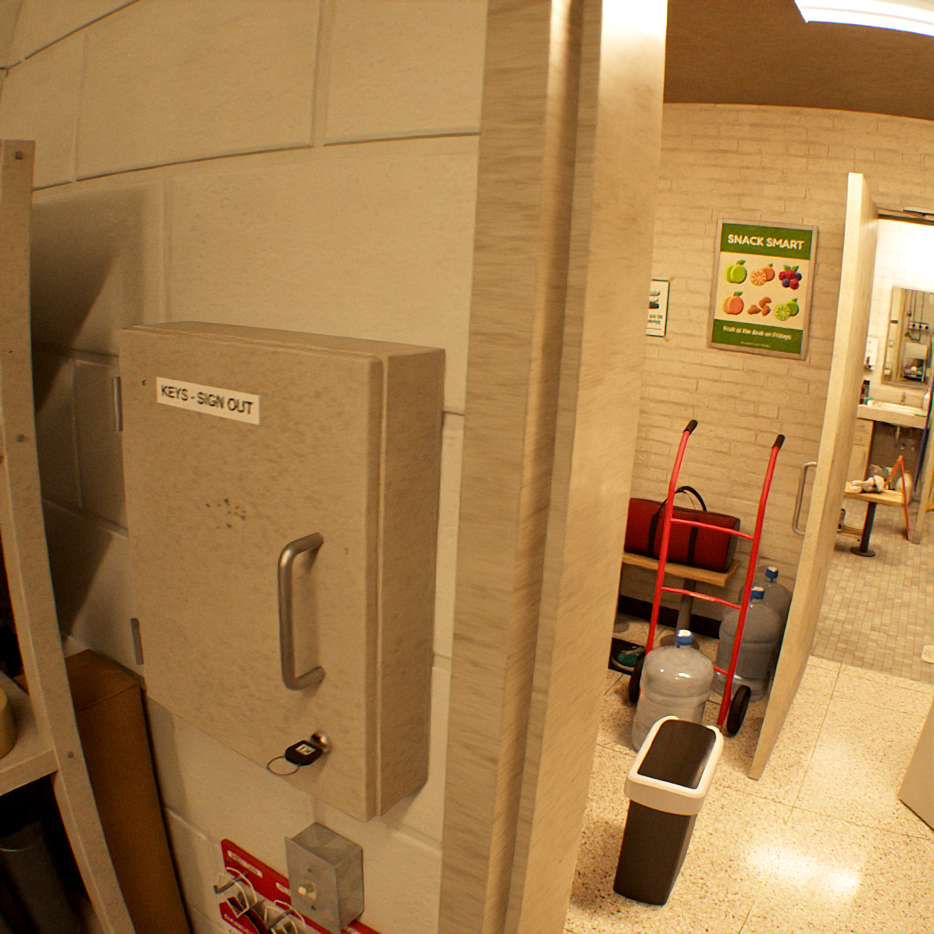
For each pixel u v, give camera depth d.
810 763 2.679
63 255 0.823
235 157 0.643
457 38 0.500
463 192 0.522
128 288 0.756
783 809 2.415
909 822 2.264
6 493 0.614
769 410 3.389
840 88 2.583
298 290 0.623
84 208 0.783
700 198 3.367
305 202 0.601
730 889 2.042
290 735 0.608
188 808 0.907
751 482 3.498
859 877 2.026
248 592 0.598
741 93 2.959
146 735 0.884
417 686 0.606
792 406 3.329
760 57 2.395
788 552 3.461
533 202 0.482
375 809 0.590
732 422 3.500
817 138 3.016
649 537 3.492
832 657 3.532
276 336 0.584
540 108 0.466
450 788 0.622
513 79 0.471
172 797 0.925
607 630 0.749
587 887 2.075
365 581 0.527
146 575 0.680
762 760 2.559
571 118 0.495
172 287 0.714
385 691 0.568
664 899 1.980
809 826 2.312
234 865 0.857
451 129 0.518
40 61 0.812
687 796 1.834
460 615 0.579
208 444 0.590
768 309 3.293
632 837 1.963
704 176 3.334
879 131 2.859
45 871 0.712
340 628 0.547
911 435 6.473
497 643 0.565
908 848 2.124
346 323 0.601
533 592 0.579
